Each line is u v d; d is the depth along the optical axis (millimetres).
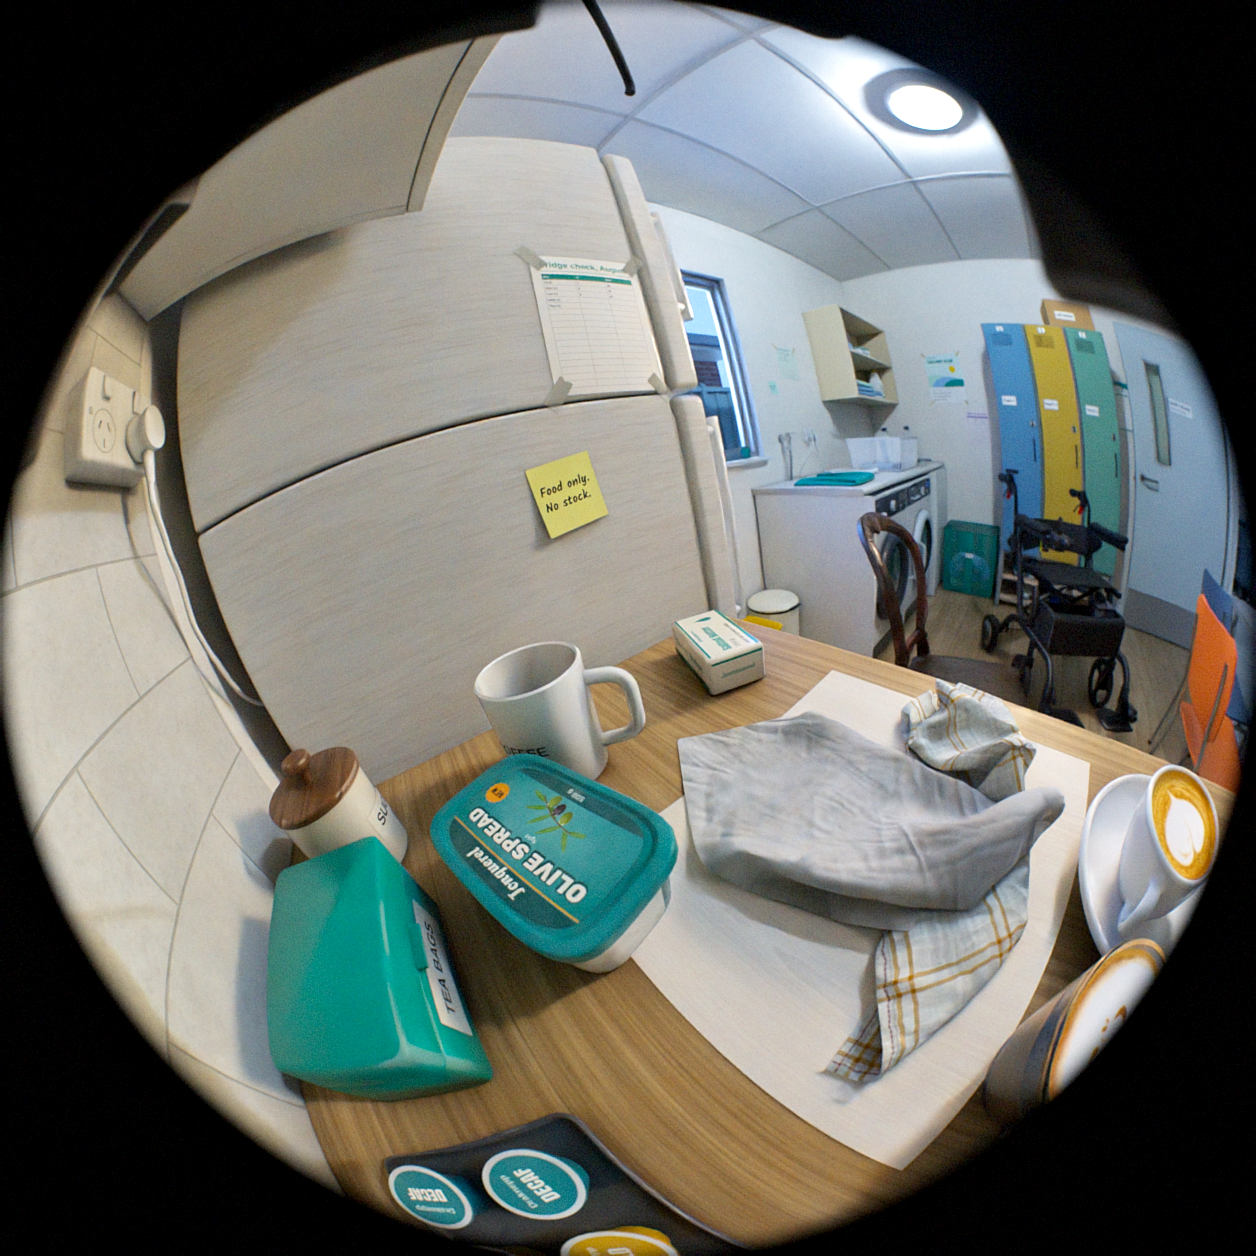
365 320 230
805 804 206
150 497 112
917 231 942
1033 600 989
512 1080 88
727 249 1353
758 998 117
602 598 452
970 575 1988
